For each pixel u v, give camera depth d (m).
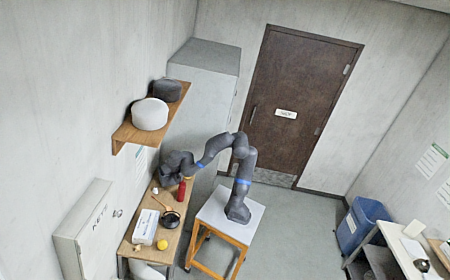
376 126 2.882
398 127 2.733
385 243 2.571
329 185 3.402
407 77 2.565
